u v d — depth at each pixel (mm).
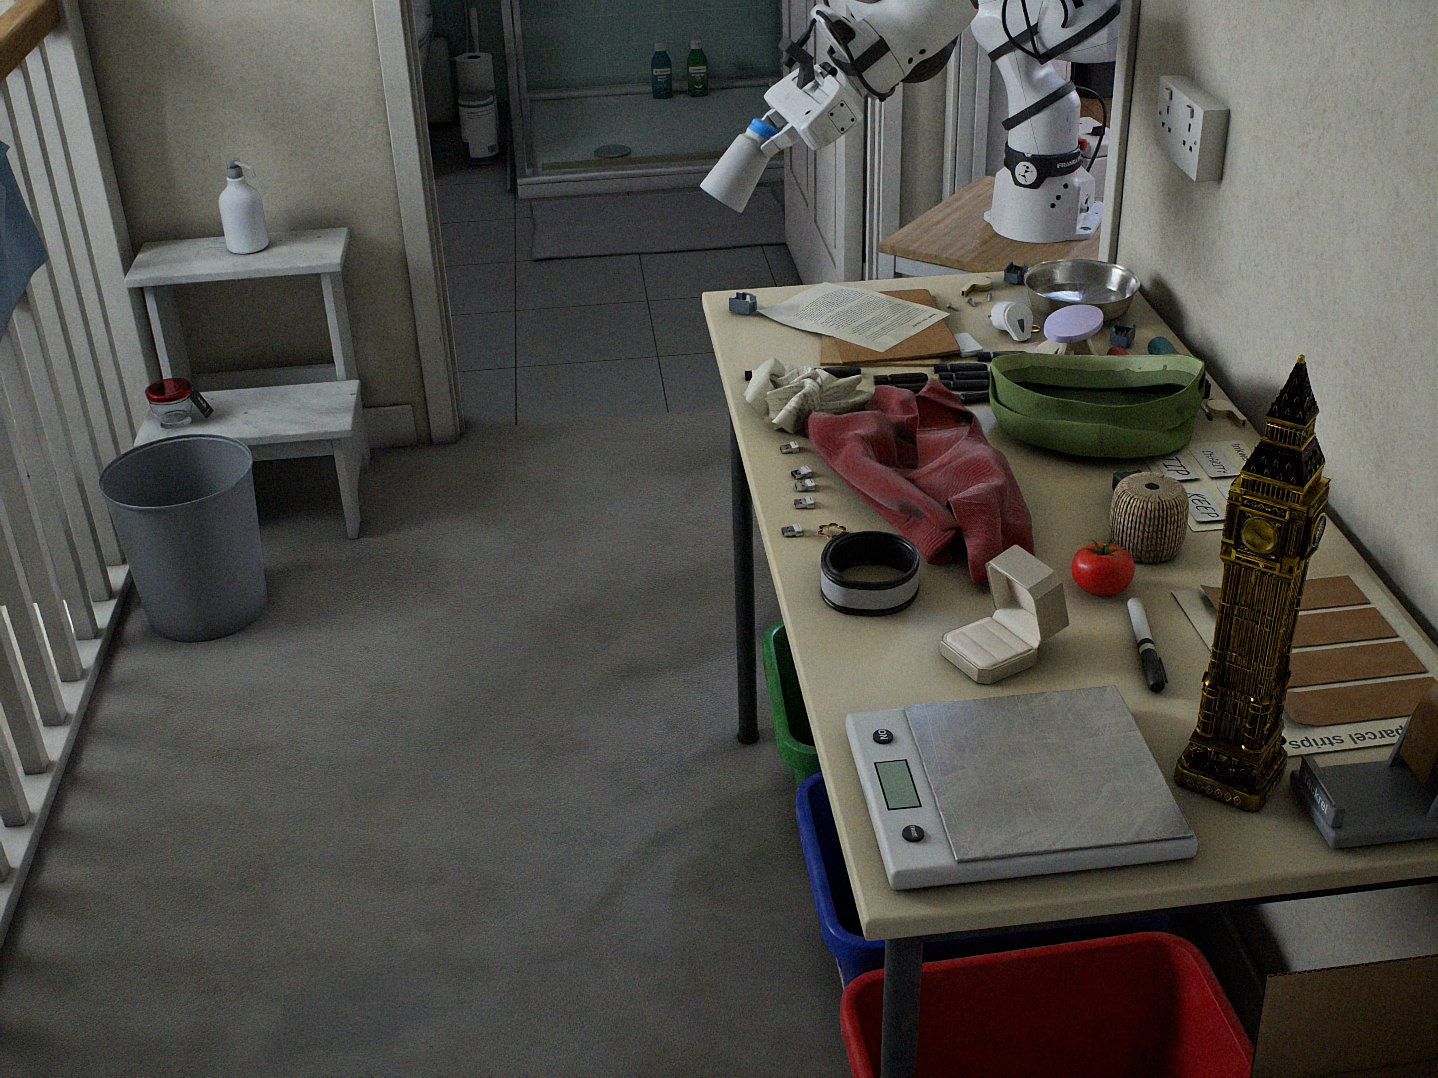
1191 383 1763
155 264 3017
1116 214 2267
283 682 2719
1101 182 4322
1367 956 1690
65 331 2764
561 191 4725
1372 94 1528
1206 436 1818
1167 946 1825
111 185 3015
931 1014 1823
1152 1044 1884
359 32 2984
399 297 3264
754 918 2221
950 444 1712
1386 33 1490
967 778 1289
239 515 2757
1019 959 1809
